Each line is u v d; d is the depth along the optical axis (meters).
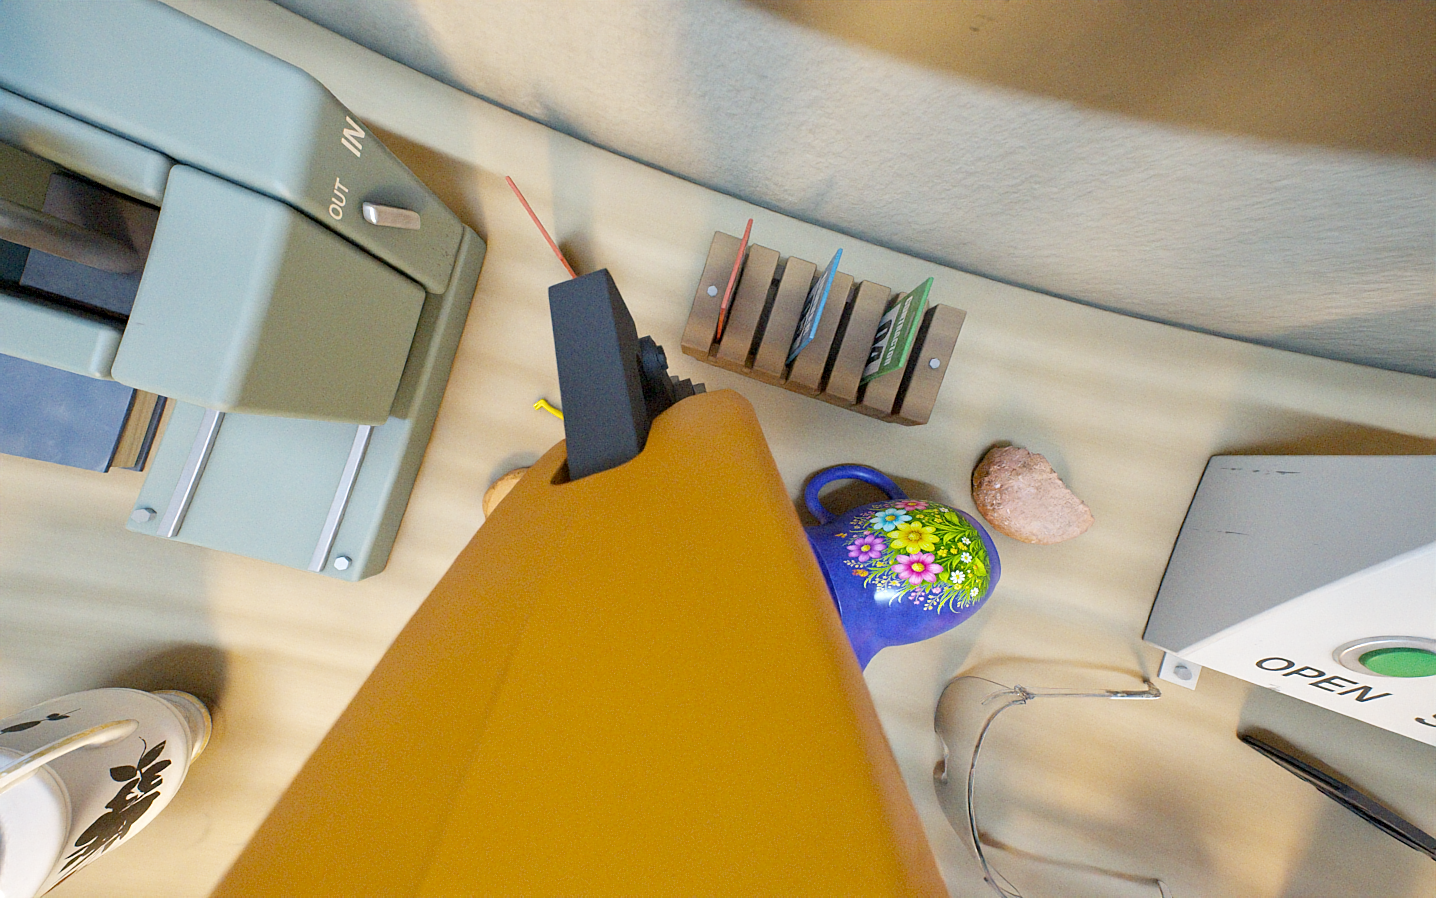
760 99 0.277
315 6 0.356
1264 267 0.306
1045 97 0.232
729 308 0.338
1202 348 0.374
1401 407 0.376
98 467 0.348
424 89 0.364
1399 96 0.214
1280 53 0.204
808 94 0.264
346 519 0.338
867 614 0.276
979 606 0.292
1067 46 0.211
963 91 0.238
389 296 0.284
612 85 0.308
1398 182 0.246
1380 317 0.333
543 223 0.366
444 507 0.369
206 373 0.218
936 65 0.230
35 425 0.347
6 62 0.215
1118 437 0.374
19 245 0.236
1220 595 0.342
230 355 0.218
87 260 0.225
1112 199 0.278
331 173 0.233
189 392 0.218
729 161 0.338
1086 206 0.287
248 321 0.219
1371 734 0.379
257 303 0.219
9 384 0.347
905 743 0.376
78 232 0.220
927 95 0.245
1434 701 0.335
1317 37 0.198
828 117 0.274
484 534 0.056
